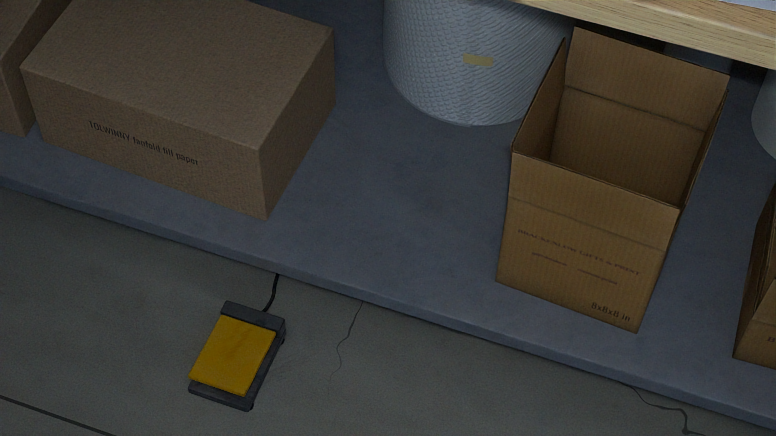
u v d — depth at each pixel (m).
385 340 1.935
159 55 1.778
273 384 1.888
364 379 1.895
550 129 1.729
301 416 1.858
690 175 1.587
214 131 1.698
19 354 1.913
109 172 1.868
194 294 1.980
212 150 1.727
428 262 1.781
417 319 1.958
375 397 1.878
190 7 1.835
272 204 1.817
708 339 1.713
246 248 1.791
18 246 2.029
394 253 1.790
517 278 1.731
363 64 2.002
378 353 1.922
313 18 2.061
